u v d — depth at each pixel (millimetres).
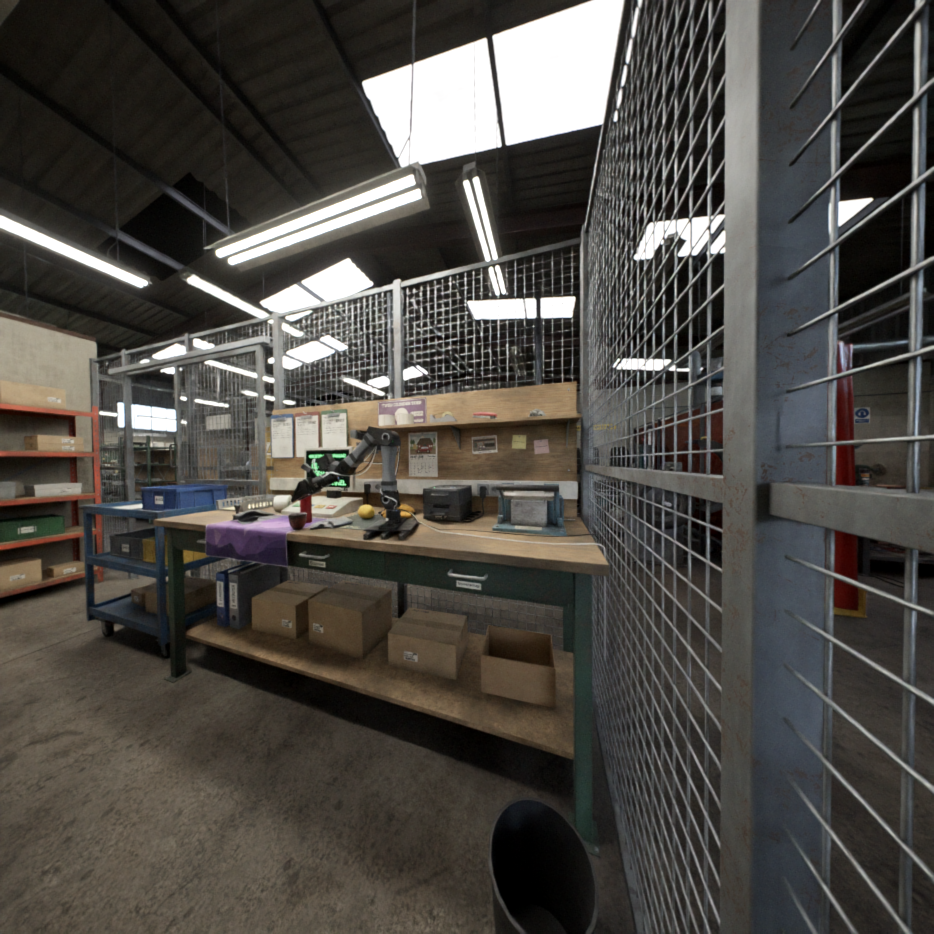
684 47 2773
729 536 289
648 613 2134
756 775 258
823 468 239
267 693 1428
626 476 690
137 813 941
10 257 5349
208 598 1947
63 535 2587
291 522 1211
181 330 7748
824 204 236
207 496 1872
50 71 3296
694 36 394
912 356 162
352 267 6915
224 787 1015
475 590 968
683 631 1907
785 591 249
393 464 1203
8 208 4572
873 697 1367
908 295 3467
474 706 1092
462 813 933
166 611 1639
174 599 1519
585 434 1402
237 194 4921
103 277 6066
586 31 2765
